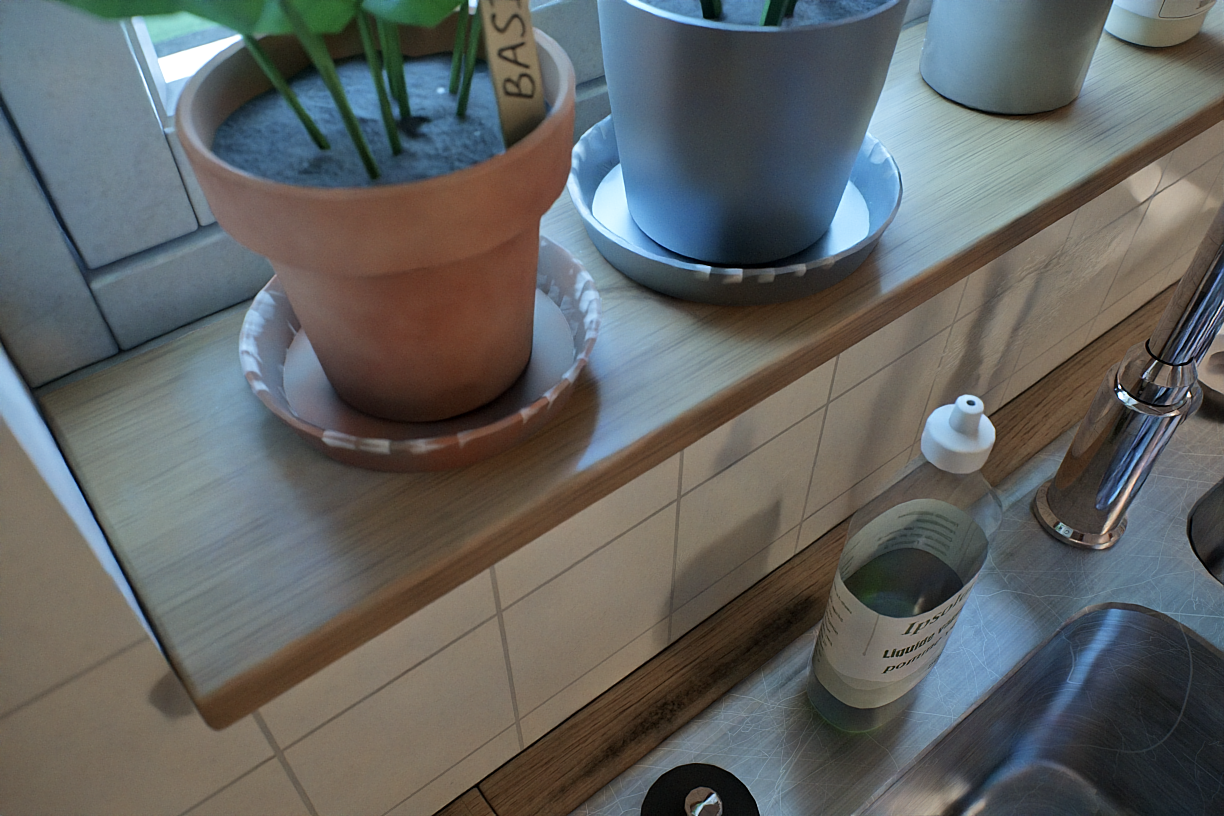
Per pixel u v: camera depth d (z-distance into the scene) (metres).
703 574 0.551
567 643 0.494
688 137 0.392
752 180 0.403
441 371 0.356
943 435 0.402
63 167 0.388
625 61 0.389
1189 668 0.594
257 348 0.387
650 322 0.430
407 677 0.417
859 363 0.519
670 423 0.388
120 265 0.429
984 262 0.486
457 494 0.363
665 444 0.392
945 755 0.566
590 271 0.455
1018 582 0.607
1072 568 0.615
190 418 0.390
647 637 0.553
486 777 0.529
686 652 0.577
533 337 0.415
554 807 0.514
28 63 0.360
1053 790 0.701
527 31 0.301
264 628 0.324
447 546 0.346
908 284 0.449
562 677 0.513
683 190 0.416
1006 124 0.545
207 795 0.375
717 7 0.389
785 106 0.375
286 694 0.370
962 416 0.396
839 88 0.377
